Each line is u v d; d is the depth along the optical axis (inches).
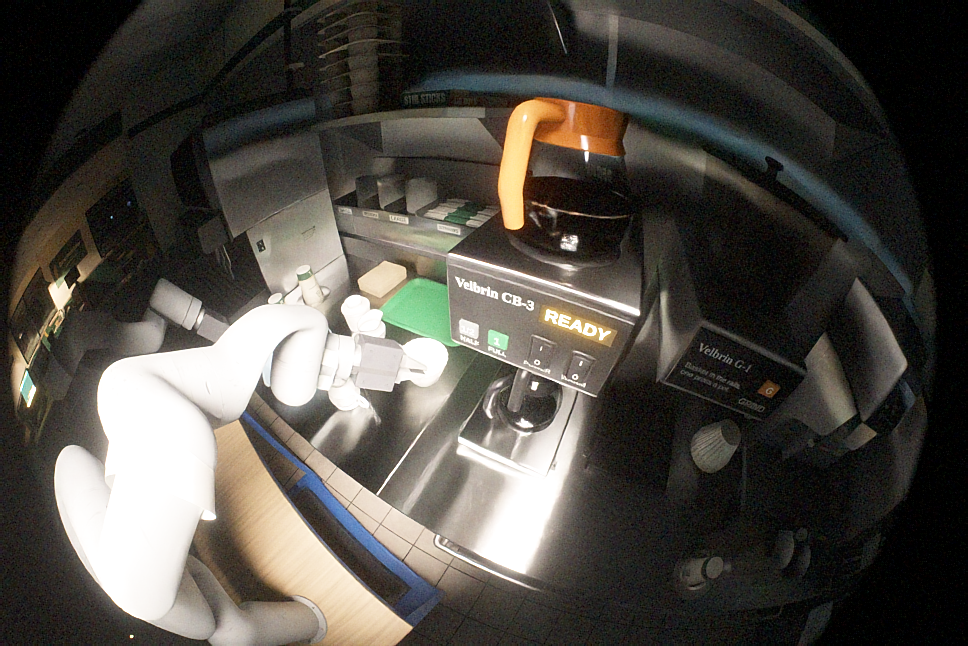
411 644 30.27
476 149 31.28
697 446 23.78
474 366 34.27
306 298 42.26
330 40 18.27
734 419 26.74
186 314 17.10
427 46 23.73
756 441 20.73
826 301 16.43
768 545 10.55
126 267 86.77
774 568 8.21
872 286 8.45
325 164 43.61
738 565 12.88
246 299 38.57
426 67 25.89
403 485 23.93
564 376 14.04
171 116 38.77
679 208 24.05
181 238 65.08
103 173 55.99
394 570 38.04
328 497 46.97
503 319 13.69
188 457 4.24
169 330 87.82
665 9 8.72
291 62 28.05
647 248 28.85
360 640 12.22
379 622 13.83
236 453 23.08
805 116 8.12
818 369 13.38
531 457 24.37
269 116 27.68
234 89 38.81
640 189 25.26
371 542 41.53
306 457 58.09
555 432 26.12
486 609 36.73
